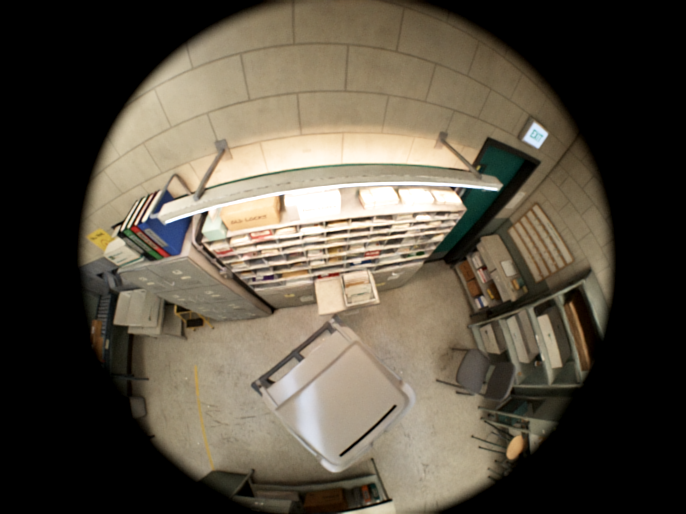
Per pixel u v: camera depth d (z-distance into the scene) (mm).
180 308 1630
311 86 491
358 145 784
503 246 1889
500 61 334
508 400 1345
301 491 887
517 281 1530
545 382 1078
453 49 348
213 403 1445
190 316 1880
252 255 1060
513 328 1479
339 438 720
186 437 1061
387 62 432
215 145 576
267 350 1925
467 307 2357
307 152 764
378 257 1441
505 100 519
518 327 1400
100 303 1013
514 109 555
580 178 694
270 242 1023
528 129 621
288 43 319
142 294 1361
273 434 1381
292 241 1035
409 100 589
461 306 2364
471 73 433
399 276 1964
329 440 712
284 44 319
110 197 451
